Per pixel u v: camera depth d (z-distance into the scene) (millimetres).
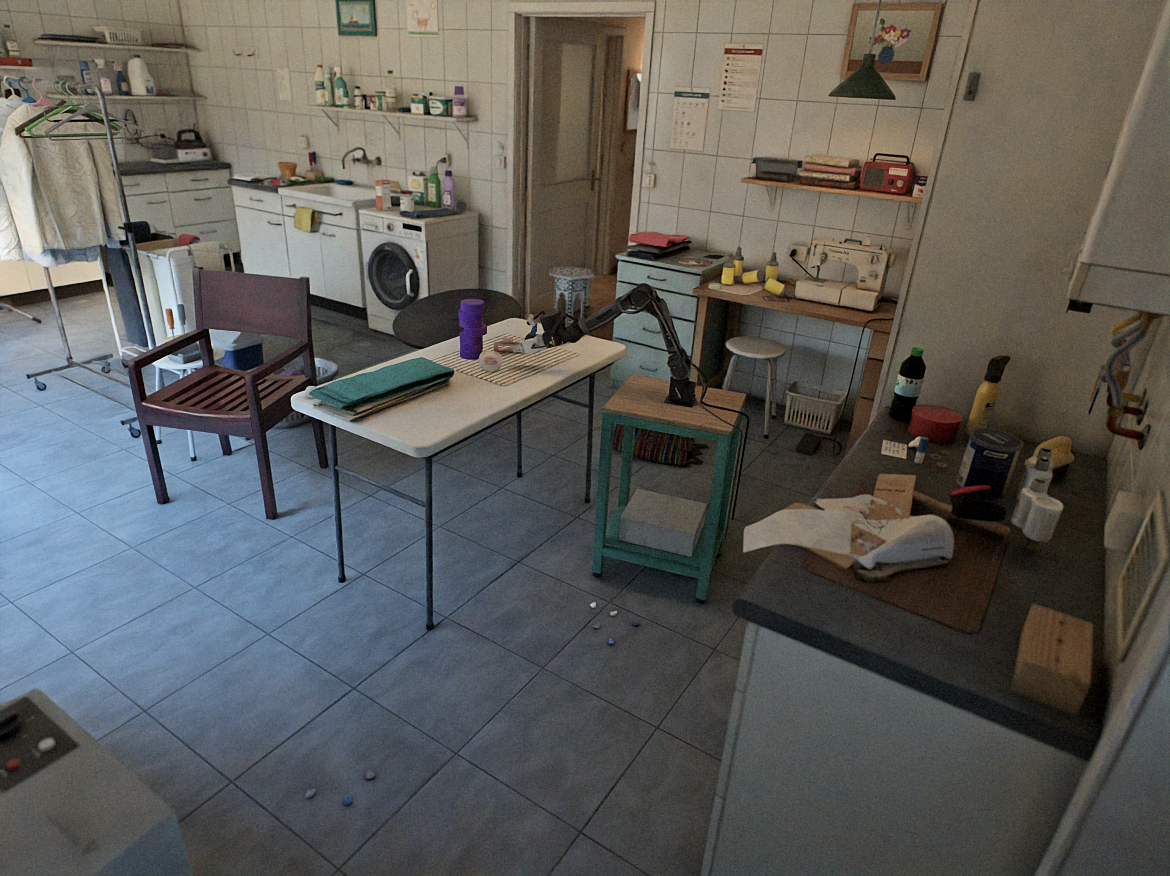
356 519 3122
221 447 3550
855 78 3145
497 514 3208
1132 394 1662
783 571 1382
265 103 6080
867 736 1255
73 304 5616
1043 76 1718
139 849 1029
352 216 5187
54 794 1079
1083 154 1725
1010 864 1188
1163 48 1257
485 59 4794
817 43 3709
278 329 3219
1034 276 1860
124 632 2447
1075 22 1655
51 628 2449
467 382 2583
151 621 2501
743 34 3885
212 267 4007
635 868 1794
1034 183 1796
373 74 5349
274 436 3782
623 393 2660
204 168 6364
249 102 6183
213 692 2232
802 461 3799
